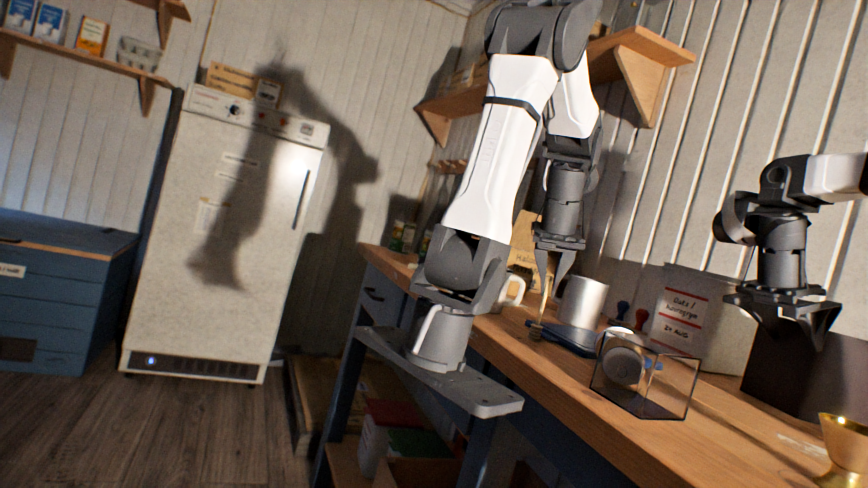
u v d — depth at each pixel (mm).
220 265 1986
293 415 2033
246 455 1669
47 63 2219
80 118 2290
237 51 2498
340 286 2854
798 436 599
